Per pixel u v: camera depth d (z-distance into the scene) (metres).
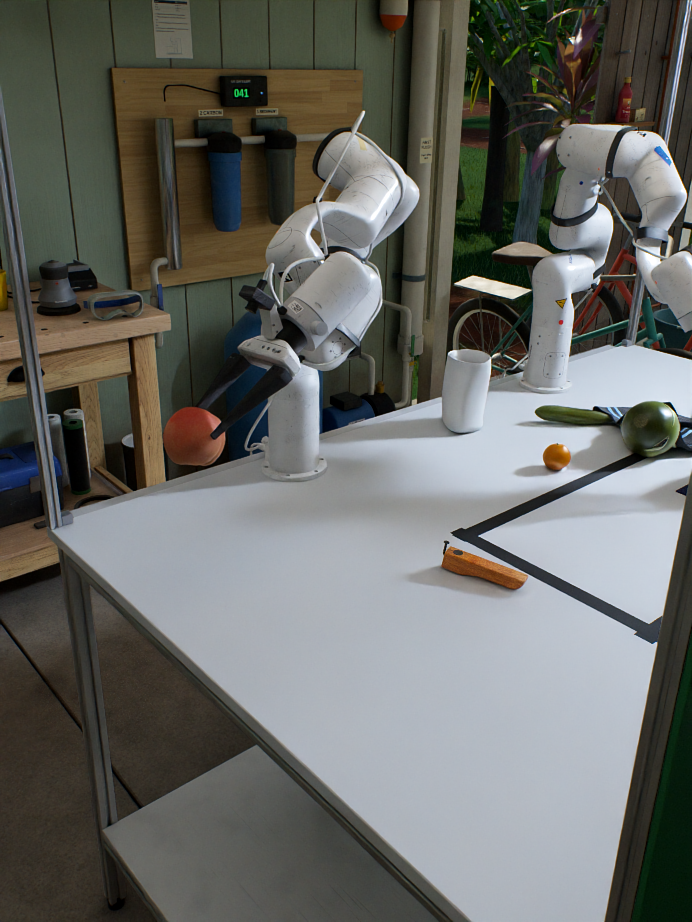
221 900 1.561
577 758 0.985
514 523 1.483
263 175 3.329
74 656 1.552
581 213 1.896
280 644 1.167
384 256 3.874
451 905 0.815
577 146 1.742
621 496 1.581
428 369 4.176
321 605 1.251
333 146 1.389
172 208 3.042
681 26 2.099
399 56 3.567
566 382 2.109
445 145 3.742
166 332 3.314
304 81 3.307
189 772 2.145
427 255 3.989
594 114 4.304
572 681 1.107
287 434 1.592
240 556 1.371
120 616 2.735
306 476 1.615
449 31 3.573
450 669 1.124
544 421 1.906
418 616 1.230
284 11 3.183
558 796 0.934
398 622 1.216
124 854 1.648
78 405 3.090
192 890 1.579
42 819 2.011
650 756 0.592
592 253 2.015
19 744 2.226
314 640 1.176
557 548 1.408
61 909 1.803
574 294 4.674
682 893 0.681
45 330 2.417
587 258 2.008
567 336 2.032
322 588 1.292
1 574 2.607
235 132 3.197
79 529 1.443
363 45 3.442
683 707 0.555
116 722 2.302
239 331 3.249
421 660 1.140
